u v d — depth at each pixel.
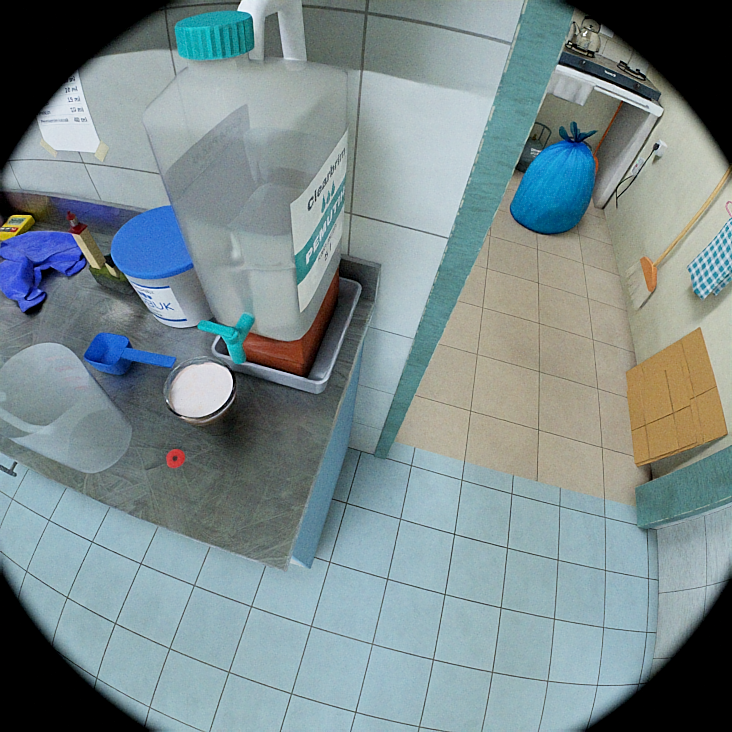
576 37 1.739
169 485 0.453
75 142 0.523
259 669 0.992
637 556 1.256
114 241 0.486
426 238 0.535
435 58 0.342
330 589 1.132
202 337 0.574
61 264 0.618
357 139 0.438
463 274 0.562
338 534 1.222
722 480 0.980
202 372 0.455
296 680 0.988
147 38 0.369
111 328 0.566
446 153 0.425
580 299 1.937
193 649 0.997
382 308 0.688
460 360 1.644
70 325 0.562
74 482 0.439
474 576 1.189
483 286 1.906
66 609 0.990
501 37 0.309
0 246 0.644
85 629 0.971
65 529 1.119
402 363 0.822
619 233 2.189
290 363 0.494
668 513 1.176
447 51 0.334
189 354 0.556
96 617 0.998
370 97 0.392
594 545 1.270
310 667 1.010
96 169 0.568
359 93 0.391
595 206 2.460
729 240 1.161
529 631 1.108
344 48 0.354
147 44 0.377
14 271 0.591
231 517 0.442
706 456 1.173
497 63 0.331
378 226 0.540
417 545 1.227
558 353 1.723
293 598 1.107
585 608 1.153
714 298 1.298
